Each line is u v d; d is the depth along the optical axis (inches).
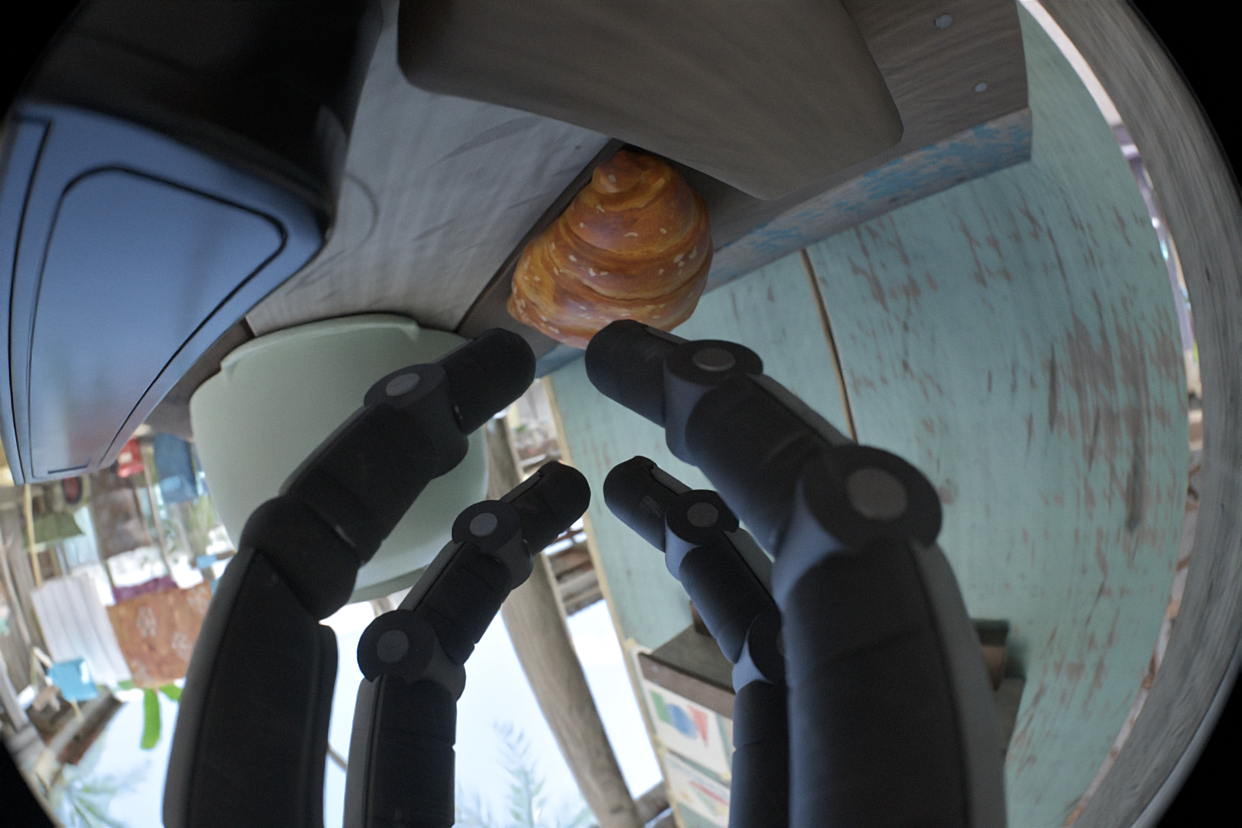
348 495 2.03
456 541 3.45
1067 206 4.12
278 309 5.47
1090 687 4.10
